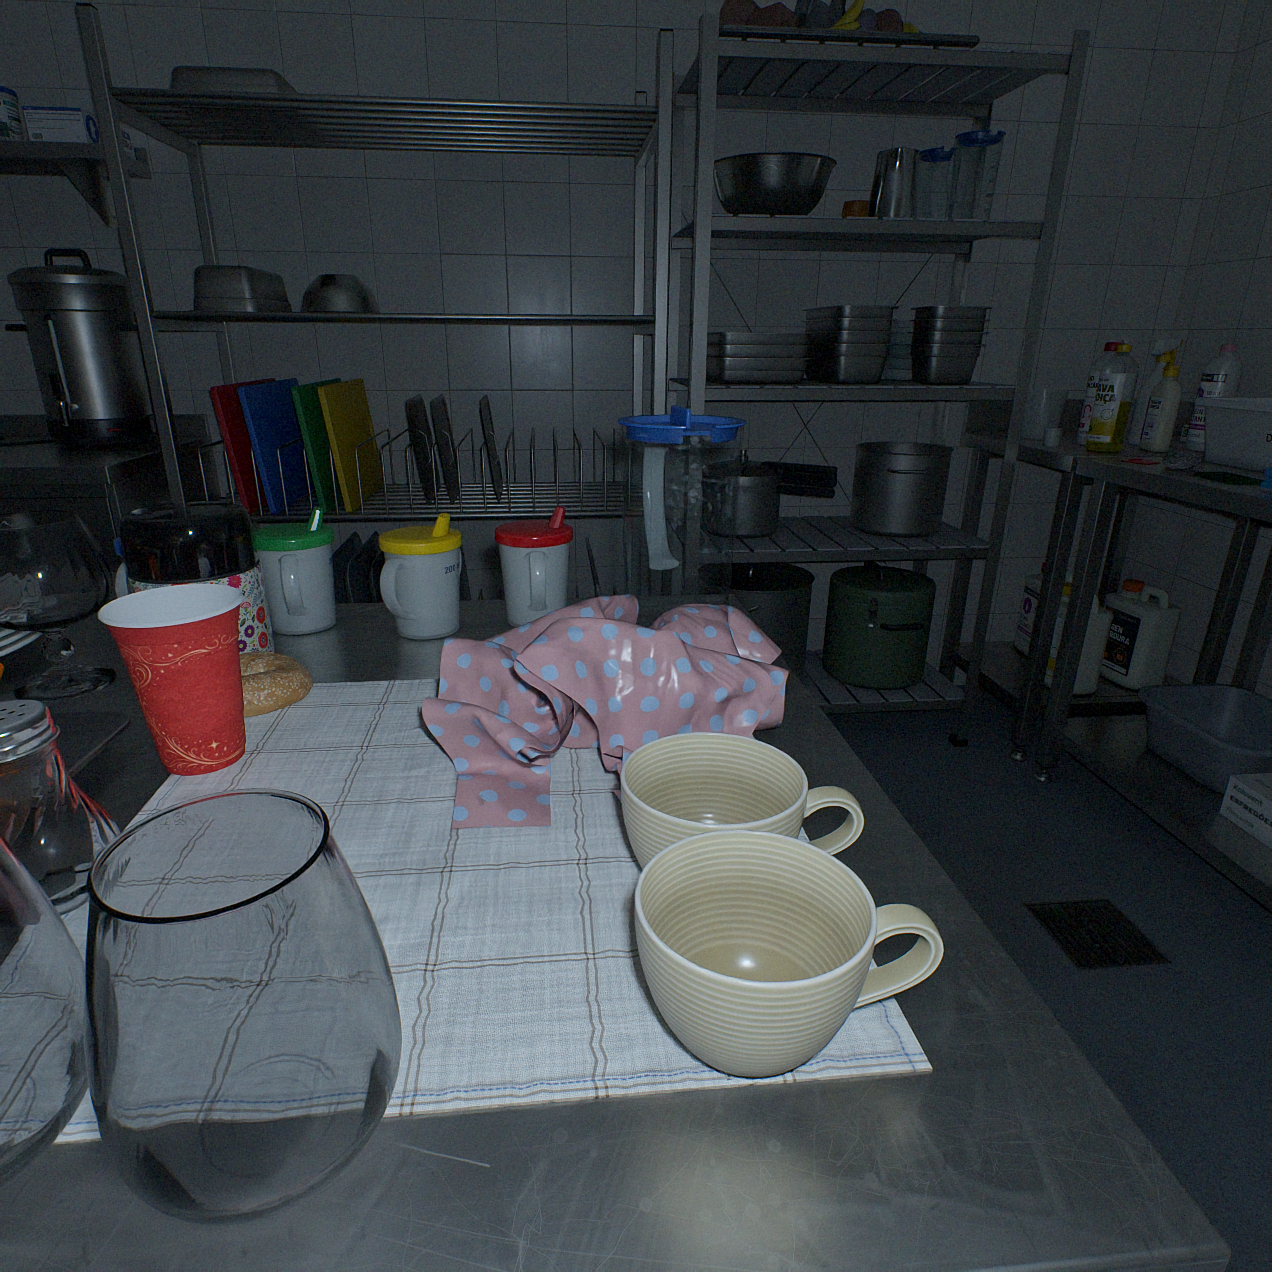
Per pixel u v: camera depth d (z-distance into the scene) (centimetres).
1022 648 265.0
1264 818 165.7
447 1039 32.5
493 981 35.4
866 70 193.4
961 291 238.4
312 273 221.0
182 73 170.3
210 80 171.1
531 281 227.2
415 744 56.0
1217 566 236.3
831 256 232.8
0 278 214.1
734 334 202.1
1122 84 224.7
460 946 37.4
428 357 231.4
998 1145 28.4
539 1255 24.9
